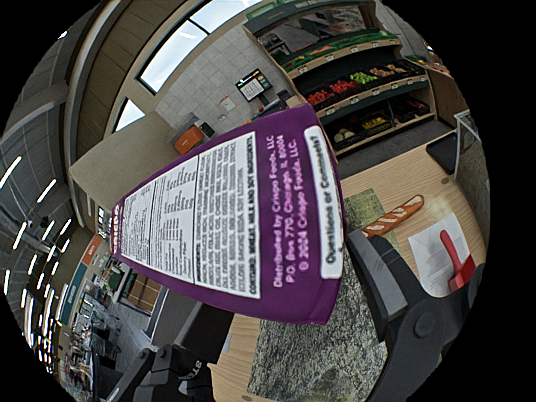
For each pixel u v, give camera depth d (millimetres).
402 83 567
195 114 2104
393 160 313
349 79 1002
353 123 1448
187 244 53
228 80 1653
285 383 175
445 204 126
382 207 286
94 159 1172
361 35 552
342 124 1743
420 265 145
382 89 780
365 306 198
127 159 1550
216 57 1393
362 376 95
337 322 217
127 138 1591
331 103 1179
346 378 113
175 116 2150
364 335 159
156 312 308
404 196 245
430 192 177
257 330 318
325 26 688
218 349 54
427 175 195
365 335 158
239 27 1003
